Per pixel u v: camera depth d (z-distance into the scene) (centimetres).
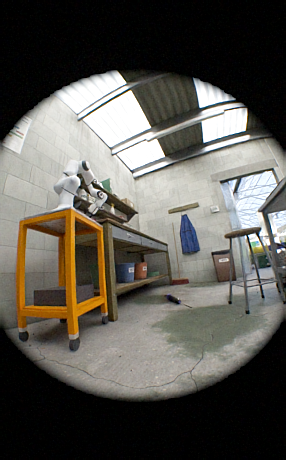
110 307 115.7
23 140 131.2
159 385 40.4
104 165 276.0
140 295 221.6
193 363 50.2
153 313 124.8
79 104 211.6
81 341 79.3
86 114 212.6
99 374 48.5
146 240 214.3
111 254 127.5
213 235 297.9
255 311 89.2
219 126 282.4
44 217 87.8
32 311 76.0
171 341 71.4
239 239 106.2
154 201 369.9
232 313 95.8
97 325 106.3
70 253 78.8
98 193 166.9
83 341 79.3
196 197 325.9
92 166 240.0
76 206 172.2
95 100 211.8
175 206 343.8
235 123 275.5
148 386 40.4
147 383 42.1
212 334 71.5
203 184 323.6
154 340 74.9
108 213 216.1
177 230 332.2
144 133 281.6
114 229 141.4
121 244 182.7
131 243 170.9
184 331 81.2
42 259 136.1
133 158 370.3
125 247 204.4
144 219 373.6
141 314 125.7
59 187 114.1
